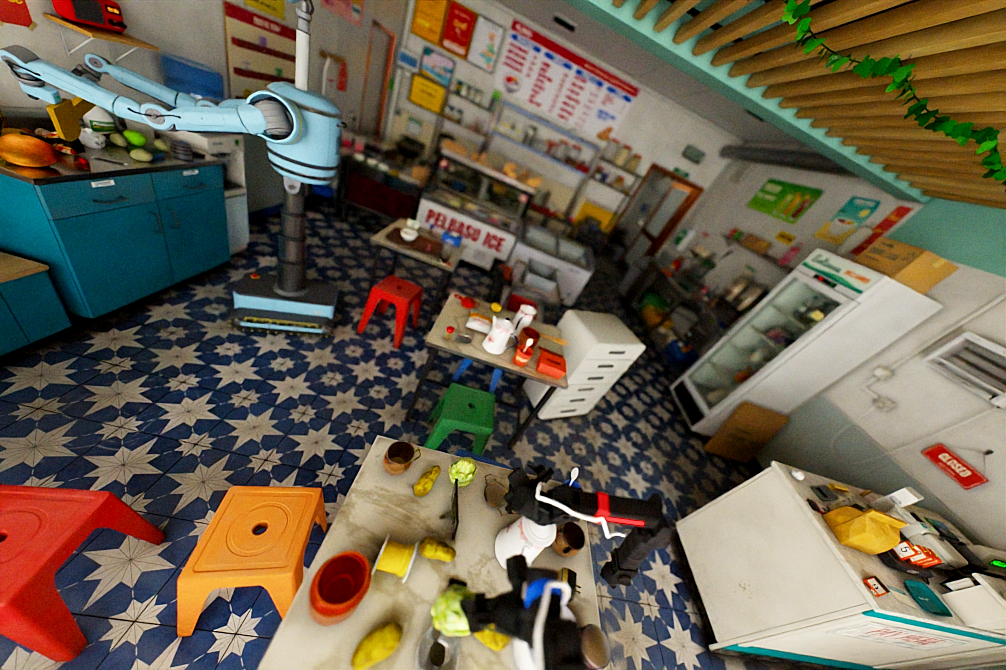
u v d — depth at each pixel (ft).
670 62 7.418
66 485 3.949
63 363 4.970
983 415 6.266
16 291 4.464
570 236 19.056
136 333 5.789
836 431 8.328
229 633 3.543
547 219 17.409
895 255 7.075
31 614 2.564
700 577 5.875
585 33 12.656
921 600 4.128
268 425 5.425
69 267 4.871
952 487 6.285
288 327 7.010
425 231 8.780
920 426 6.989
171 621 3.453
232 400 5.518
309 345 7.088
